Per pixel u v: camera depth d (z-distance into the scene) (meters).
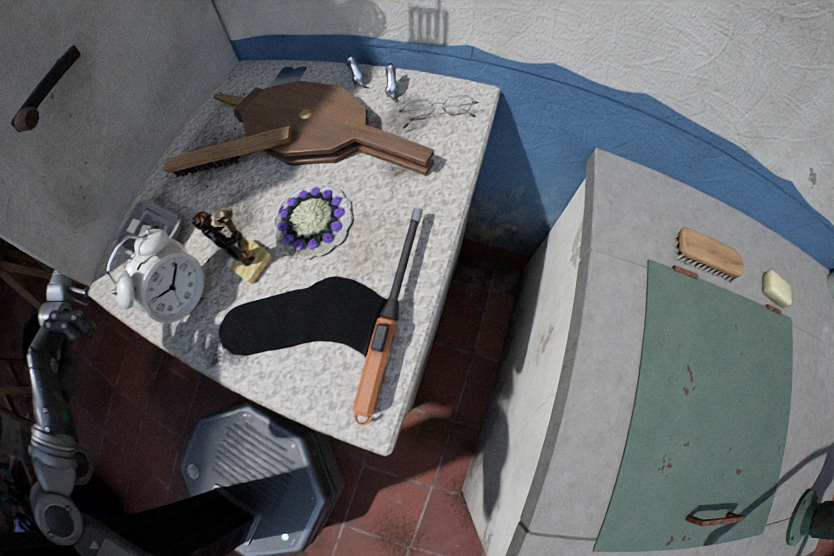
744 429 0.374
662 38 0.341
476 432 1.061
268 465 0.805
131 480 0.944
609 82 0.461
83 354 1.154
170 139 0.540
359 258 0.433
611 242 0.521
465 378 1.133
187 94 0.536
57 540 0.113
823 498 0.246
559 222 0.842
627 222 0.535
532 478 0.472
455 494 0.982
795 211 0.443
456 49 0.511
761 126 0.356
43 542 0.150
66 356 0.248
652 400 0.415
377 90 0.556
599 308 0.480
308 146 0.465
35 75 0.197
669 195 0.558
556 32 0.418
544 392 0.581
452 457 1.031
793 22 0.163
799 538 0.214
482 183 0.857
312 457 0.833
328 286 0.416
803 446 0.331
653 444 0.389
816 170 0.328
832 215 0.364
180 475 0.980
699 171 0.529
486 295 1.241
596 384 0.438
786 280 0.479
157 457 1.000
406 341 0.392
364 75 0.552
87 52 0.274
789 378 0.392
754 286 0.479
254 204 0.471
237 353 0.386
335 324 0.398
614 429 0.411
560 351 0.570
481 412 1.086
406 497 0.981
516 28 0.437
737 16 0.231
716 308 0.462
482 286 1.255
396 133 0.512
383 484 1.000
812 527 0.185
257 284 0.423
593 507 0.369
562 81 0.498
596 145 0.602
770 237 0.521
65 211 0.346
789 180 0.398
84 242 0.401
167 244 0.357
